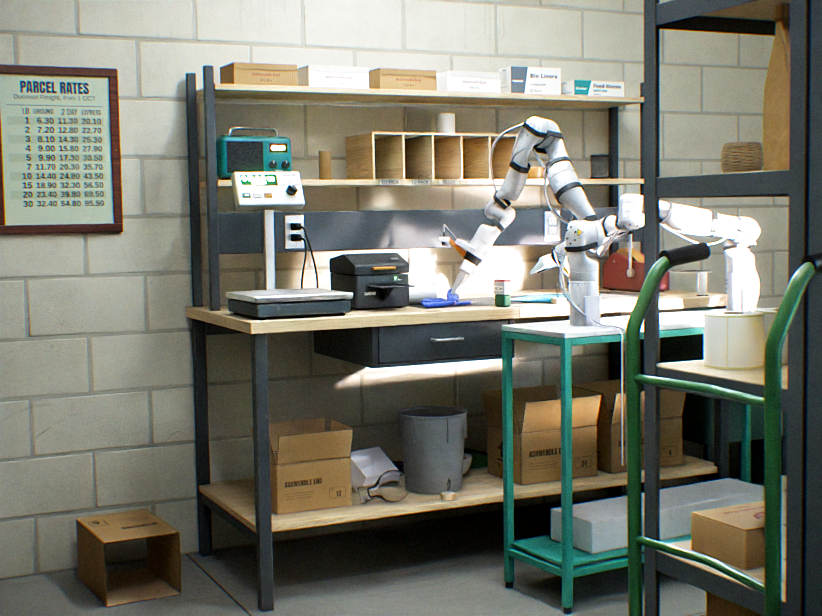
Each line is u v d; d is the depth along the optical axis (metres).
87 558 3.946
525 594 3.823
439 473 4.076
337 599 3.804
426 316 3.838
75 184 4.086
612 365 5.027
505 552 3.886
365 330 3.846
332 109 4.477
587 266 3.739
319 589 3.909
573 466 4.284
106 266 4.159
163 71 4.200
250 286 4.386
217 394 4.358
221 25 4.278
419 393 4.709
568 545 3.609
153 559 4.118
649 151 2.406
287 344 4.462
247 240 4.102
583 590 3.853
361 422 4.612
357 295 3.957
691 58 5.167
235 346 4.376
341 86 4.239
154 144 4.203
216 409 4.360
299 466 3.855
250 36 4.326
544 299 4.227
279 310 3.672
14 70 3.970
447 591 3.866
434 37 4.638
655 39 2.373
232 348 4.372
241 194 3.902
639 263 4.588
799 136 2.029
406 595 3.833
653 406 2.435
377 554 4.302
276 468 3.821
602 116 4.992
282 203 3.950
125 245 4.182
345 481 3.930
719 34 5.223
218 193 4.313
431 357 3.894
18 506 4.083
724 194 2.212
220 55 4.283
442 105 4.674
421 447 4.069
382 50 4.551
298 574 4.077
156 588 3.935
